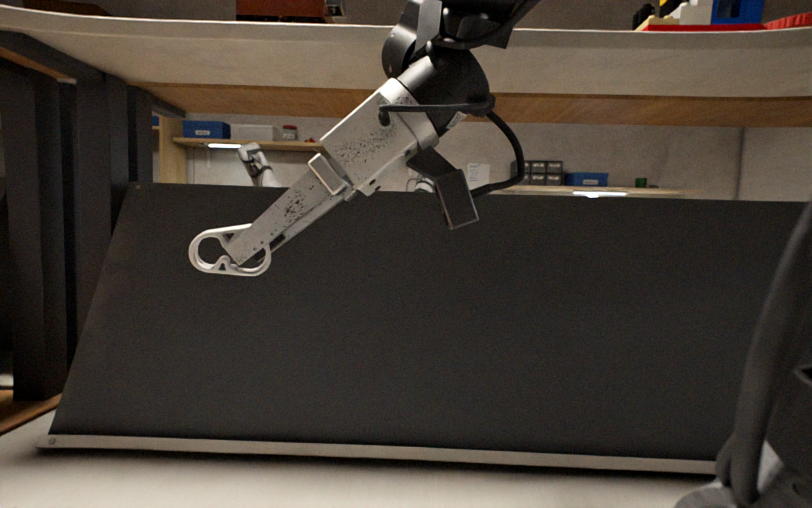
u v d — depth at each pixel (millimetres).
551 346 545
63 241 659
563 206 617
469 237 600
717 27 514
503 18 355
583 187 3008
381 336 550
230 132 3127
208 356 543
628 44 470
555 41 472
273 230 364
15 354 634
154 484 448
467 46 342
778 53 478
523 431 509
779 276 96
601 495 453
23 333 632
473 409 518
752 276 578
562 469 499
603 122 792
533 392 525
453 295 570
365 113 352
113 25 480
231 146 3141
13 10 481
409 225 608
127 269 585
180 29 479
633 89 603
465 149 3201
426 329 553
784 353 103
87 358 543
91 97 605
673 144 3169
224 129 3039
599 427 511
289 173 3241
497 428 511
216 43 489
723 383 528
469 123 3187
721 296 568
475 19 338
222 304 567
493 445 504
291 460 499
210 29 478
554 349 544
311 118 3208
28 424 571
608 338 549
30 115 609
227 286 576
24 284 627
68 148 671
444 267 584
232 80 618
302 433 510
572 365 537
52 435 502
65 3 2882
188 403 523
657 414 516
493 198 622
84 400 525
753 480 141
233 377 533
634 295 569
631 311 561
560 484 470
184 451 508
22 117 609
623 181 3196
